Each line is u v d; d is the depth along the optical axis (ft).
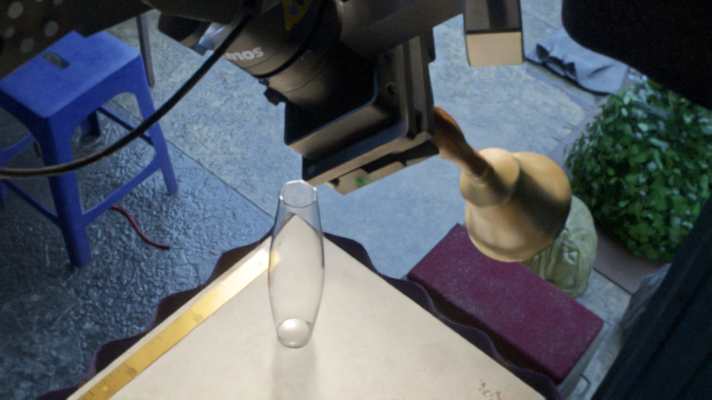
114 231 6.688
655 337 3.947
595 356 6.008
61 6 0.903
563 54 8.284
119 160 7.209
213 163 7.202
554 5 9.084
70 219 6.072
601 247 6.676
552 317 5.102
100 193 6.954
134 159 7.219
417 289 3.207
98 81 5.652
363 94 1.335
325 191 7.018
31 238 6.622
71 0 0.909
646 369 4.157
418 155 1.449
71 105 5.530
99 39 5.963
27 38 0.883
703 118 5.756
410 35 1.231
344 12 1.281
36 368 5.842
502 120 7.666
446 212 6.900
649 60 3.352
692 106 5.717
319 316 3.044
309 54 1.240
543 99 7.893
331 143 1.360
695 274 3.526
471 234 1.890
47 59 8.137
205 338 2.971
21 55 0.897
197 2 1.006
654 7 3.176
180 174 7.111
